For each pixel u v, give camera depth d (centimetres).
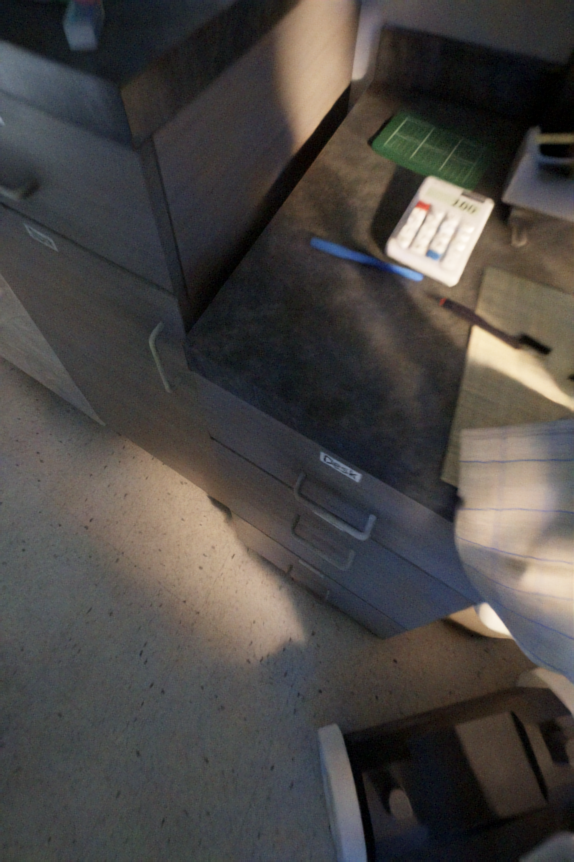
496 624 66.0
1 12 33.9
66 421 122.3
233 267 53.8
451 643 94.5
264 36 41.9
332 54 59.0
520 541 30.5
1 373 130.7
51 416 123.1
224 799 80.9
